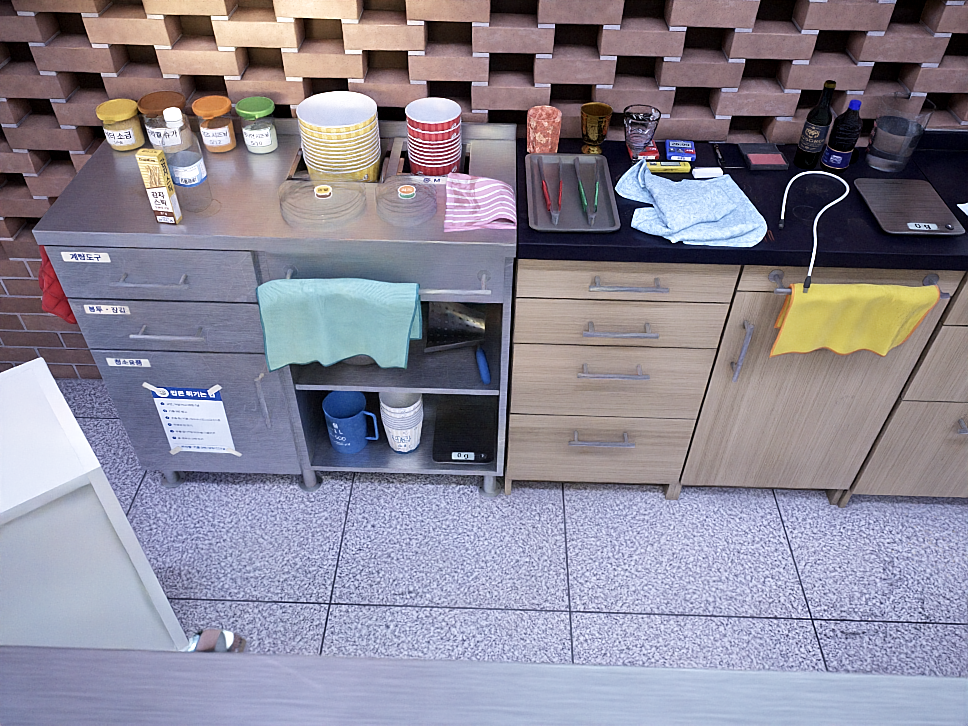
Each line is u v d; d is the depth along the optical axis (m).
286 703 0.401
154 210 1.618
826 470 2.107
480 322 2.090
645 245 1.602
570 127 1.918
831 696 0.407
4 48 1.900
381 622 1.958
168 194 1.587
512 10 1.822
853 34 1.815
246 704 0.400
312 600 2.000
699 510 2.221
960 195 1.762
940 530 2.181
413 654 1.898
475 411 2.277
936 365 1.825
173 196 1.607
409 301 1.630
